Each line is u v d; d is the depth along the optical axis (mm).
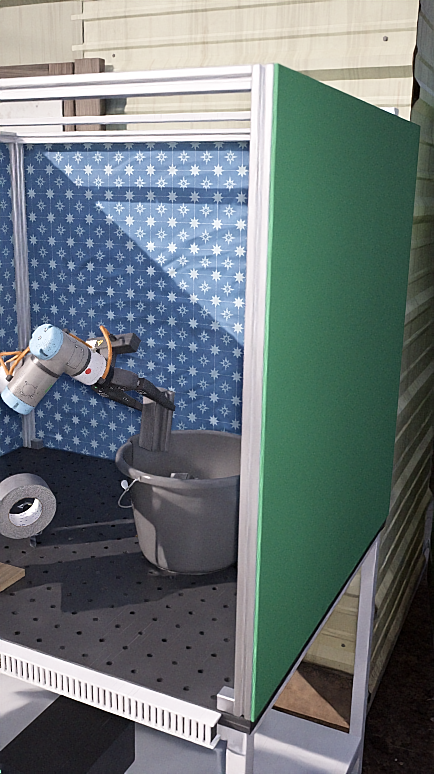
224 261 2014
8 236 2246
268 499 1112
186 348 2123
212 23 2163
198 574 1635
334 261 1260
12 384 1342
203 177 1988
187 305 2092
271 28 2097
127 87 1040
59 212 2209
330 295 1263
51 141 2133
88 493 2064
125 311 2184
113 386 1442
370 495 1738
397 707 2579
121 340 1441
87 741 1876
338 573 1555
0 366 1453
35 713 2168
